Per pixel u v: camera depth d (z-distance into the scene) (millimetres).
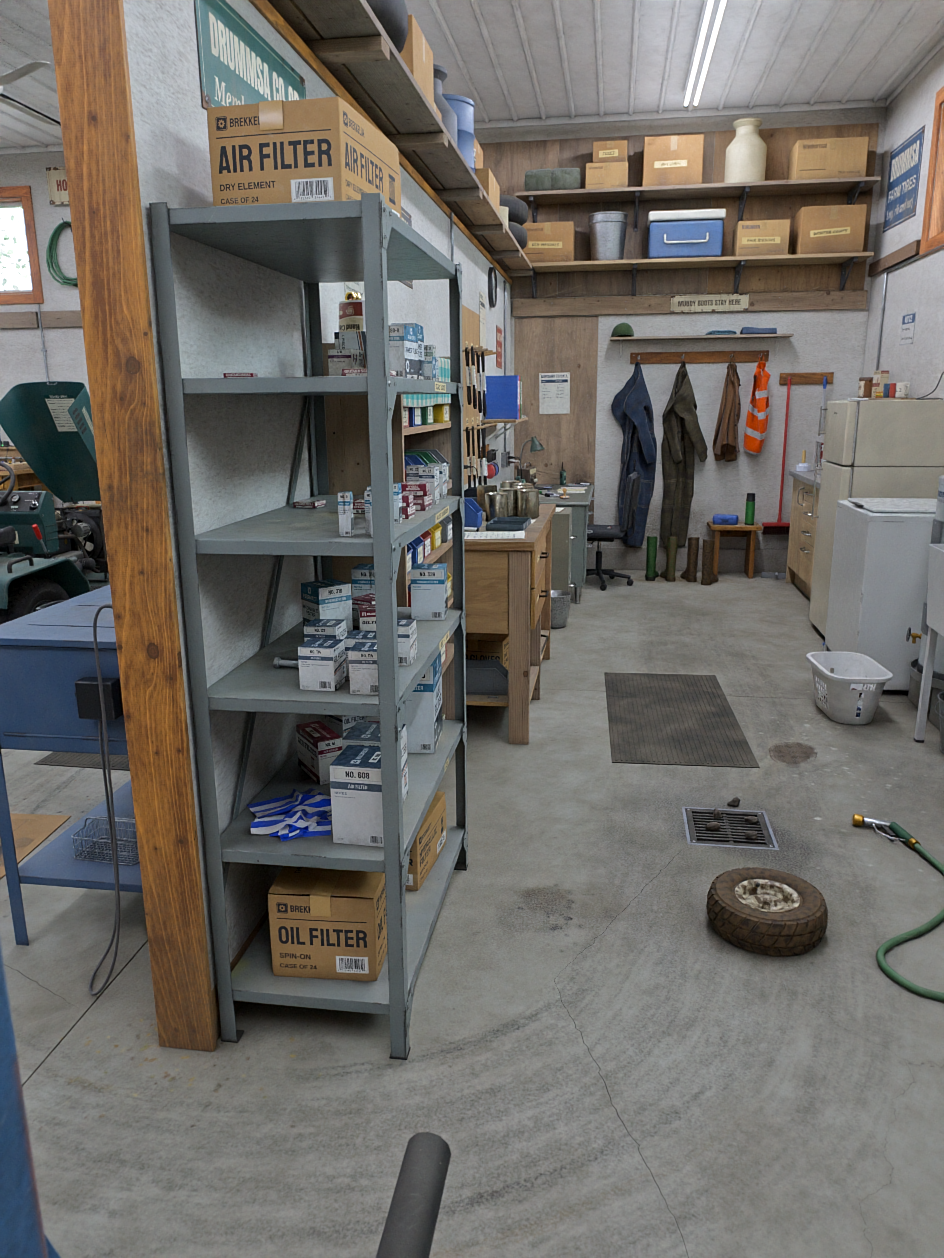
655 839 3146
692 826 3238
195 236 1854
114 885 2474
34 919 2693
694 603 6748
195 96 1926
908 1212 1700
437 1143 560
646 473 7866
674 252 7092
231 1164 1821
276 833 2111
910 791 3509
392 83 2988
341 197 1762
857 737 4069
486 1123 1918
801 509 6921
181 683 1922
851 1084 2018
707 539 7414
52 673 2343
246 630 2279
